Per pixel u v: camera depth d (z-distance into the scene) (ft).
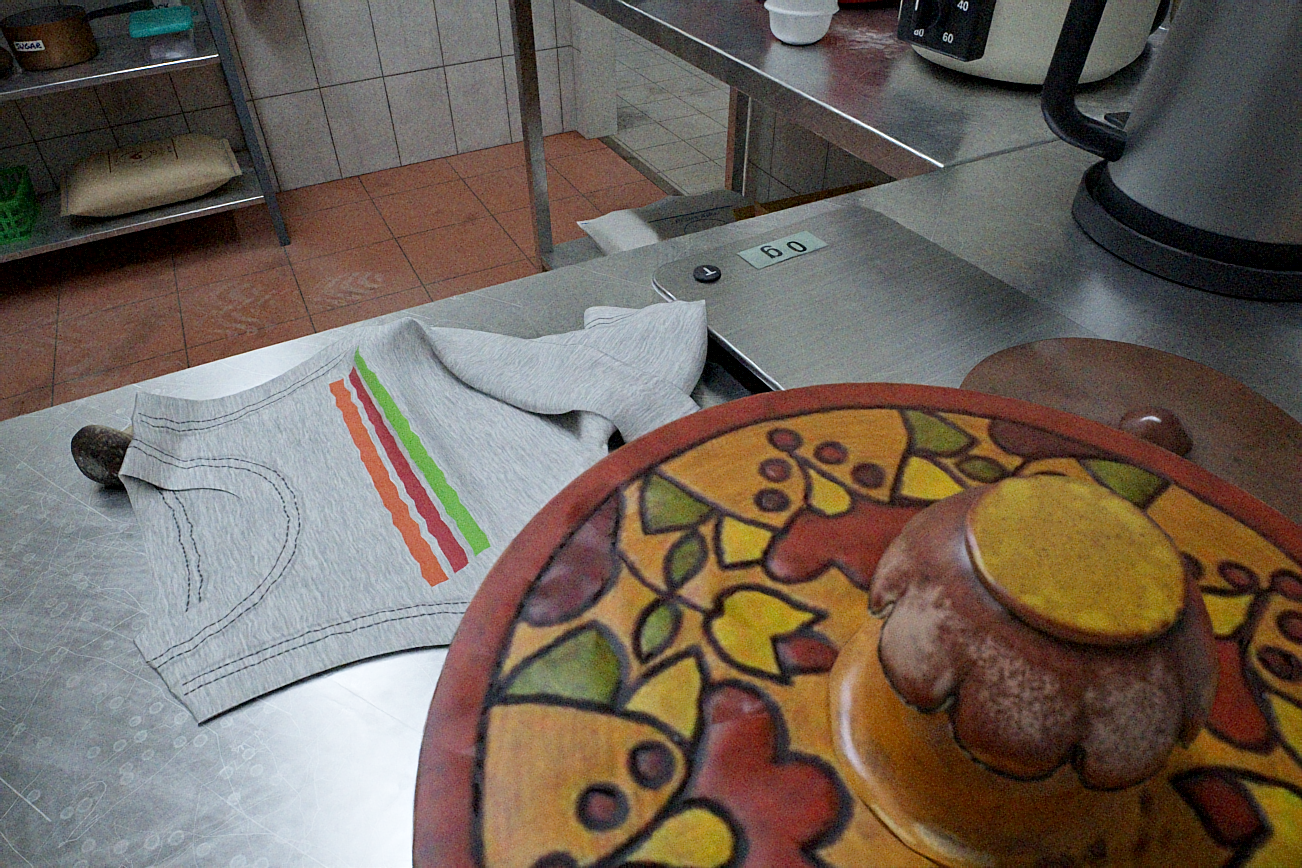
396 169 8.976
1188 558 0.395
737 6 3.592
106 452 1.288
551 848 0.295
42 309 6.906
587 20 8.705
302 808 0.944
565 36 9.031
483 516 1.253
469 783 0.313
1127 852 0.290
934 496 0.427
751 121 6.463
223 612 1.144
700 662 0.355
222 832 0.921
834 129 2.660
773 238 1.810
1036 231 2.003
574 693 0.342
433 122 8.910
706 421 0.473
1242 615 0.369
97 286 7.181
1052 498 0.272
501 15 8.573
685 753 0.323
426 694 1.058
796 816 0.303
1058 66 1.849
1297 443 0.881
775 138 6.259
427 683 1.070
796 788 0.311
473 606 0.376
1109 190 1.959
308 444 1.410
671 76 11.254
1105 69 2.695
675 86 10.943
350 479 1.345
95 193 6.779
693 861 0.291
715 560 0.396
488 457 1.383
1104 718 0.232
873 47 3.136
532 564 0.395
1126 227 1.865
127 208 6.947
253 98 7.918
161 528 1.267
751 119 6.453
